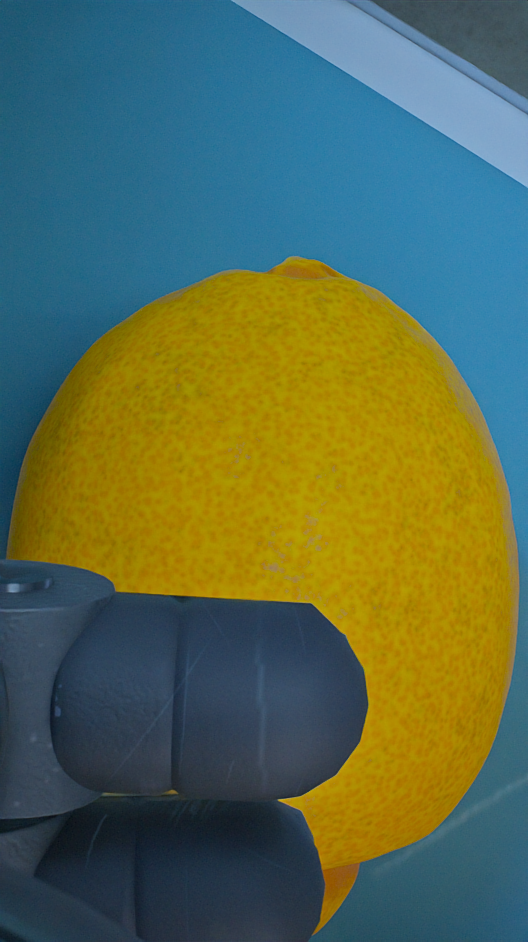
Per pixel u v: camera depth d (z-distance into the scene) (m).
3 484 0.294
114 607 0.110
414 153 0.291
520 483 0.288
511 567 0.240
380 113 0.291
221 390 0.224
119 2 0.295
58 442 0.234
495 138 0.292
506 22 1.153
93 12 0.295
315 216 0.292
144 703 0.107
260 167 0.293
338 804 0.225
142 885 0.116
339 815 0.226
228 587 0.218
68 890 0.115
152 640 0.108
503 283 0.289
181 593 0.219
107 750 0.108
